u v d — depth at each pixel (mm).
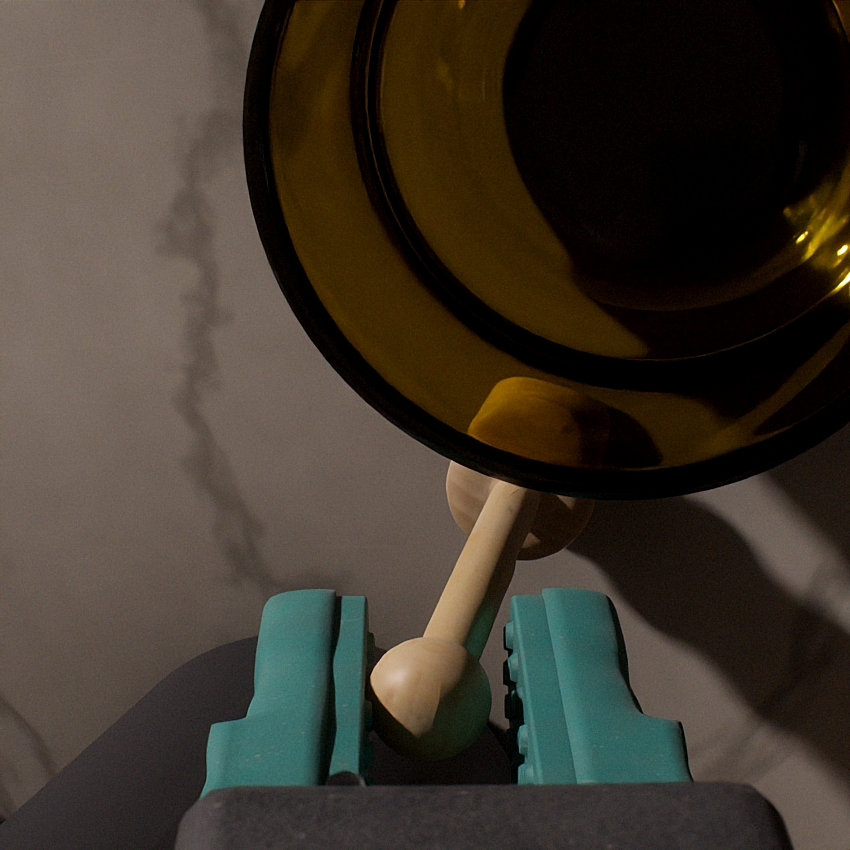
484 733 299
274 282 298
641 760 175
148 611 314
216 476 307
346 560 306
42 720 322
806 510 292
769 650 298
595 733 180
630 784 104
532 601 212
